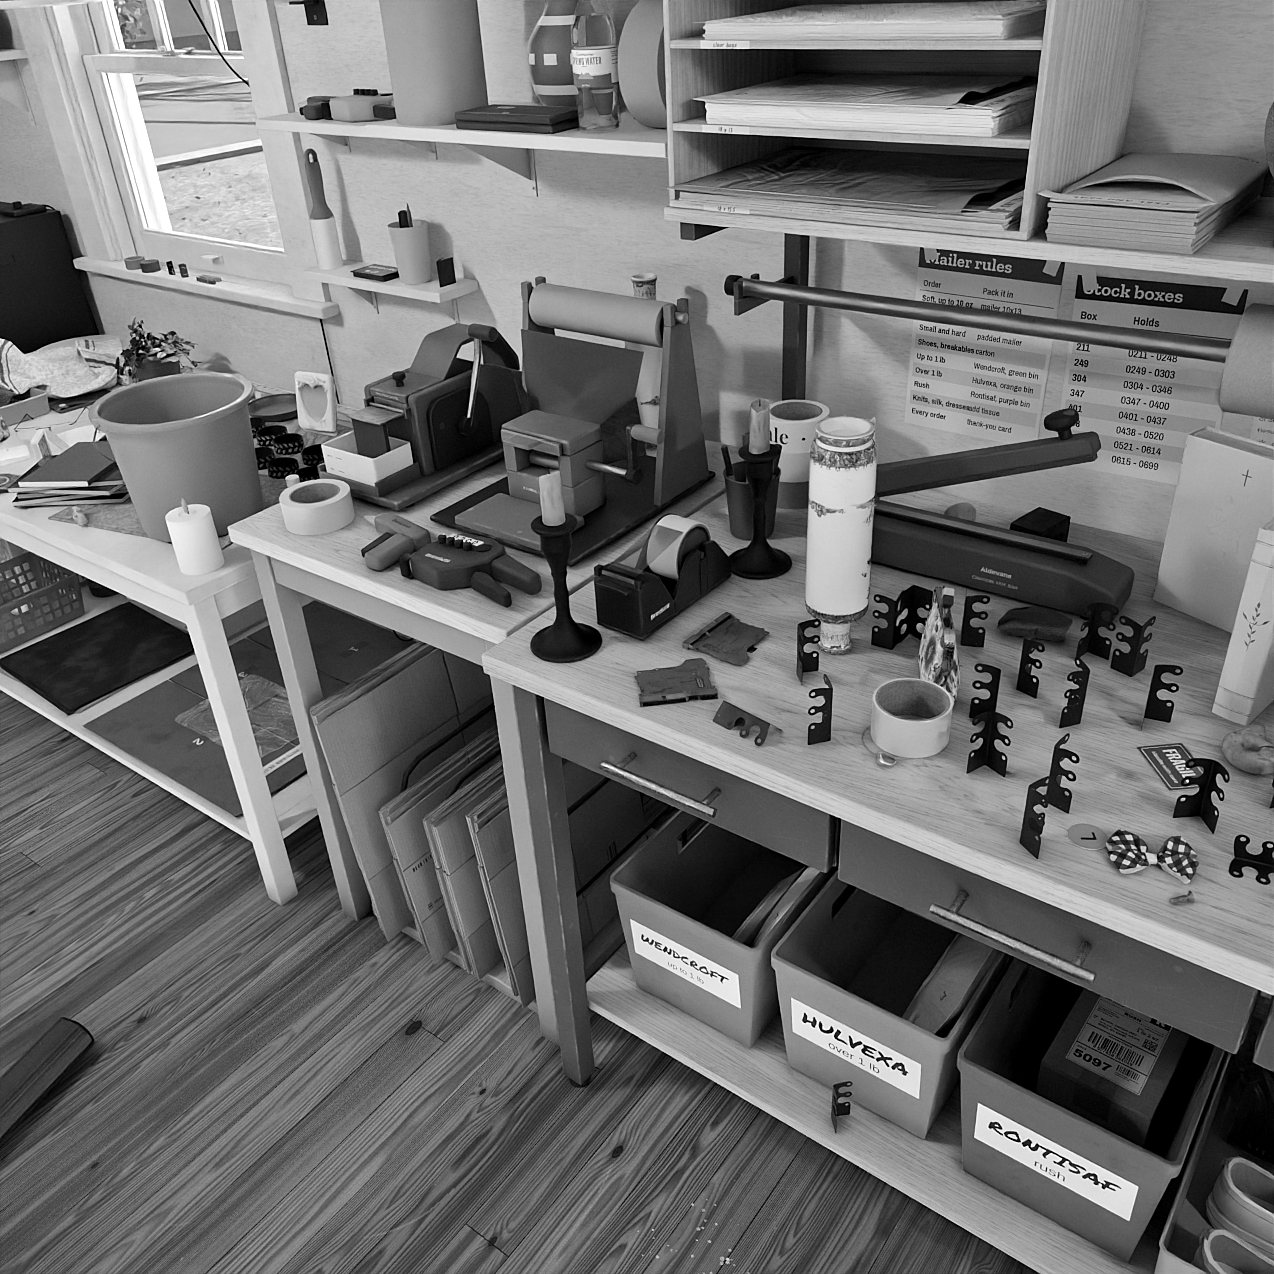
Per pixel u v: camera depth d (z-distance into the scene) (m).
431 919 2.133
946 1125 1.650
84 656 2.892
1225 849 1.115
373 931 2.280
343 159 2.354
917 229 1.330
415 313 2.431
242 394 2.055
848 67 1.605
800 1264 1.671
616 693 1.398
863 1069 1.625
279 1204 1.794
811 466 1.324
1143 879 1.086
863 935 1.875
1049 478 1.737
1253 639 1.231
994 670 1.274
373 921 2.303
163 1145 1.894
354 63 2.217
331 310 2.558
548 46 1.737
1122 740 1.268
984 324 1.483
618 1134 1.866
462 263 2.281
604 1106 1.912
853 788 1.222
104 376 2.875
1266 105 1.365
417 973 2.180
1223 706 1.288
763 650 1.464
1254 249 1.179
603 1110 1.905
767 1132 1.855
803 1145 1.832
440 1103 1.934
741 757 1.278
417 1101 1.939
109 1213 1.797
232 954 2.247
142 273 2.908
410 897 2.121
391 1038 2.054
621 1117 1.892
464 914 2.052
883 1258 1.672
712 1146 1.839
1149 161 1.346
